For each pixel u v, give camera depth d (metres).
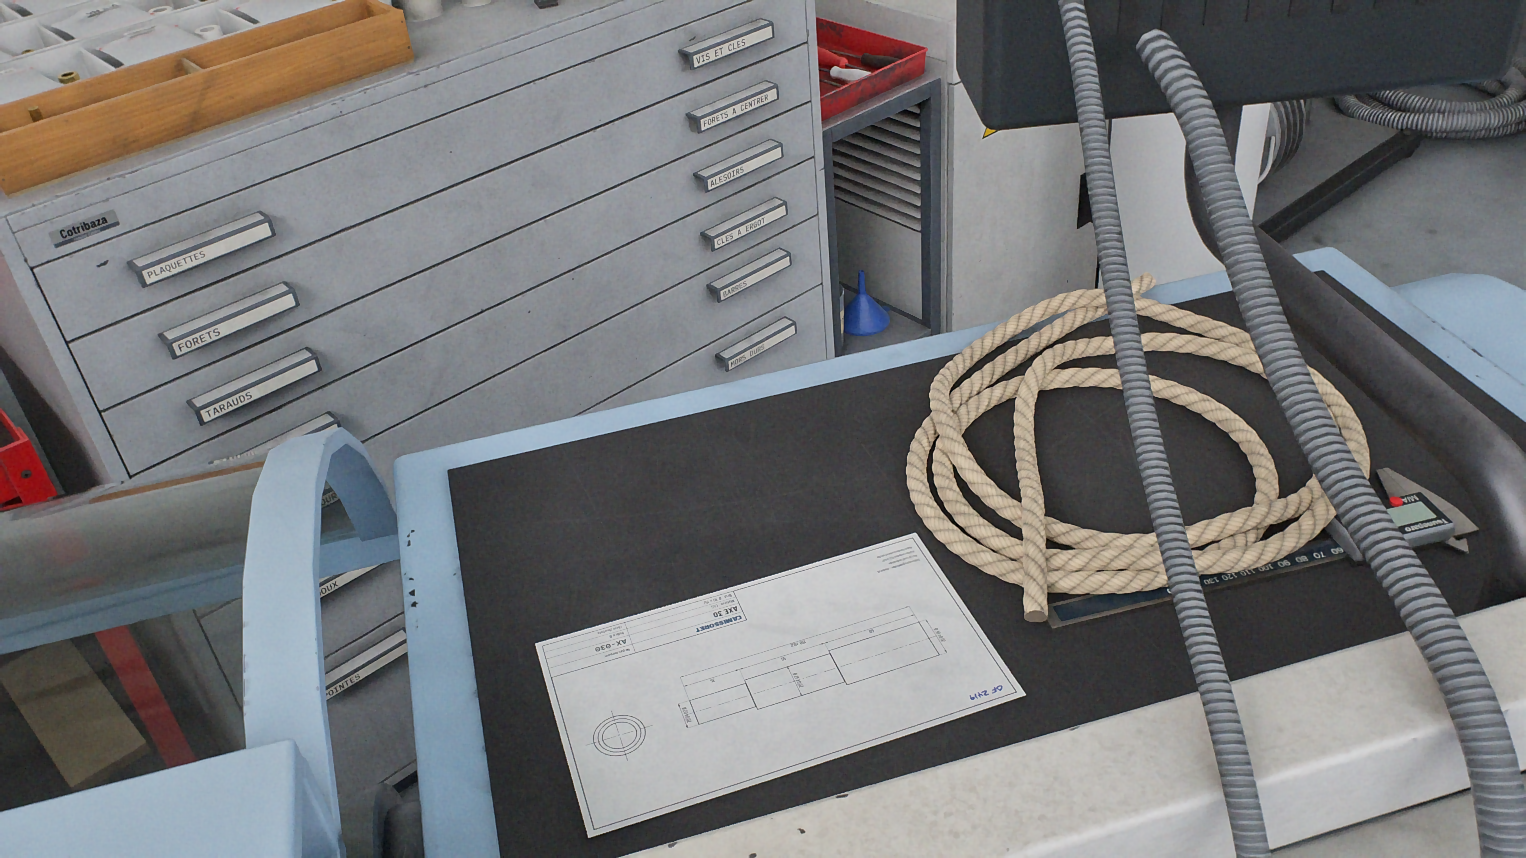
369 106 1.669
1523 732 0.459
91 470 1.777
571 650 0.652
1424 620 0.449
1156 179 2.575
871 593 0.669
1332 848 0.481
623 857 0.427
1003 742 0.587
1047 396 0.796
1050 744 0.449
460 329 1.906
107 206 1.503
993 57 0.607
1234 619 0.635
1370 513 0.478
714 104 2.043
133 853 0.421
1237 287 0.536
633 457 0.779
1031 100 0.620
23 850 0.426
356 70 1.669
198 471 1.716
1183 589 0.453
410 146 1.731
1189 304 0.866
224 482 1.718
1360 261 3.408
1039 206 2.932
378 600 2.009
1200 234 0.690
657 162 2.028
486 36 1.777
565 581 0.696
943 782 0.440
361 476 0.847
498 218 1.871
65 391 1.585
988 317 2.976
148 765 2.036
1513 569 0.506
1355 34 0.611
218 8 1.789
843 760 0.586
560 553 0.715
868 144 2.830
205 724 2.270
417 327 1.854
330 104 1.633
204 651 1.835
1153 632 0.633
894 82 2.405
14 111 1.516
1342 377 0.787
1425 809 0.492
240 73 1.574
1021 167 2.824
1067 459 0.745
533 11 1.846
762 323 2.345
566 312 2.027
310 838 0.475
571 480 0.766
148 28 1.692
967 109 2.618
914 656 0.632
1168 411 0.774
